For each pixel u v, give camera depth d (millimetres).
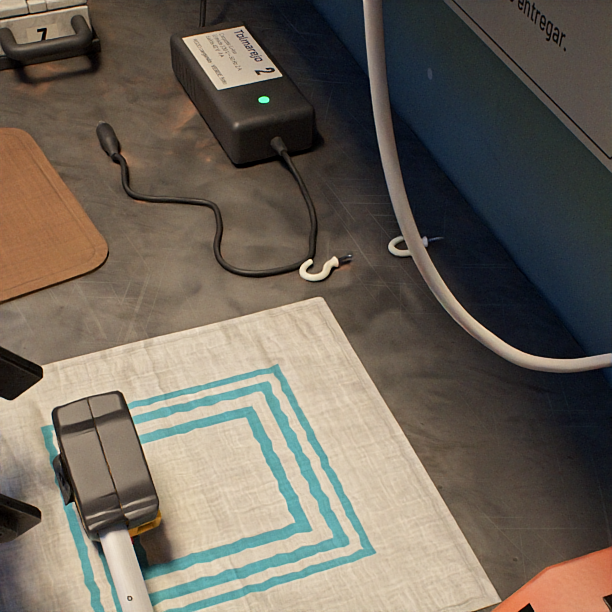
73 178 891
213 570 615
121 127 947
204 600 601
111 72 1014
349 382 723
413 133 958
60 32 1011
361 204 867
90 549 625
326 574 614
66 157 913
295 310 774
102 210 860
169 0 1119
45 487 658
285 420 698
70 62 1027
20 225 841
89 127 946
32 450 679
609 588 469
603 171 680
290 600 601
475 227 846
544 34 701
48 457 675
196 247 827
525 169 777
